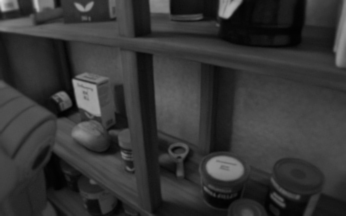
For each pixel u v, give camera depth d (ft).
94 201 3.233
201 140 2.411
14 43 3.099
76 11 1.853
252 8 0.939
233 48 0.982
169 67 2.490
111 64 3.052
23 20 2.472
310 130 1.835
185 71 2.385
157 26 1.521
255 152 2.236
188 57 1.061
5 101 0.672
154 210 1.845
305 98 1.773
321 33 1.275
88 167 2.327
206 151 2.426
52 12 2.060
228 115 2.271
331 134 1.742
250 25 0.964
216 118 2.370
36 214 1.075
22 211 0.949
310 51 0.931
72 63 3.634
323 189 1.937
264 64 0.866
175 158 2.353
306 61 0.814
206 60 1.011
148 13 1.257
